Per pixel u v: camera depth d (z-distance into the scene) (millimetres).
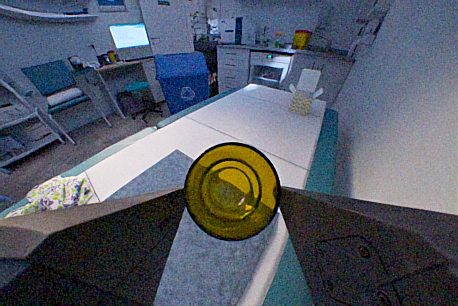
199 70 1135
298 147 379
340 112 821
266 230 213
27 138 1267
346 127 579
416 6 295
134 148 366
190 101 1308
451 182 108
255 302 149
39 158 1244
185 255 185
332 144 395
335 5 1125
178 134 419
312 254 55
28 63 1049
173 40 2241
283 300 150
